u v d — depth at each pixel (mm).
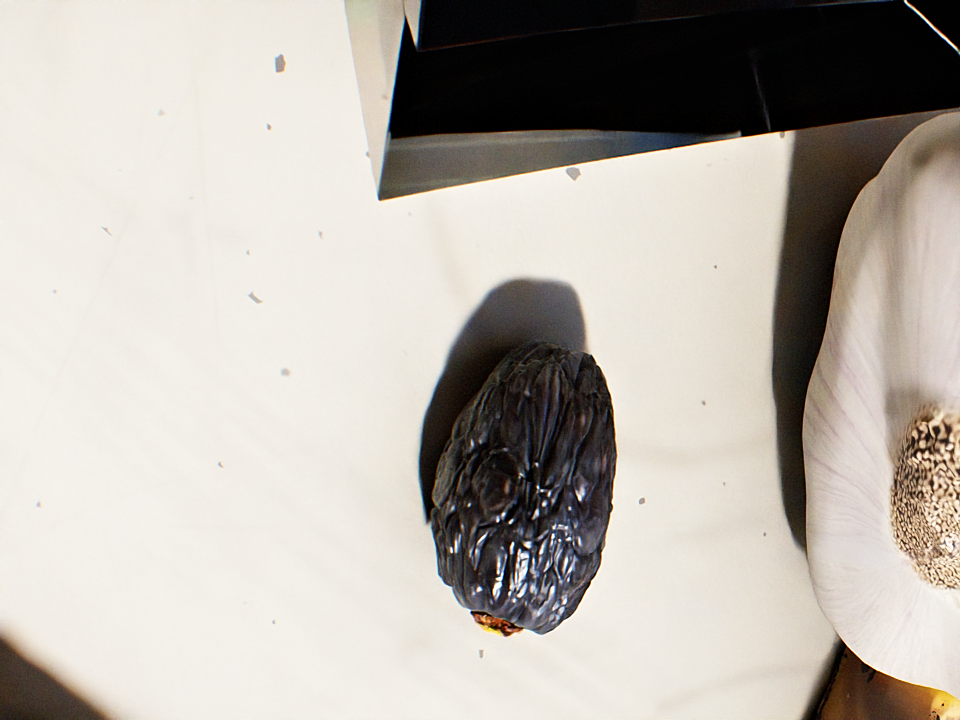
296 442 154
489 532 155
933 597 181
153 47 132
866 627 188
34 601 135
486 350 168
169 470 144
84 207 131
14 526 132
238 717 155
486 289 166
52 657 137
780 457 200
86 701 141
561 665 184
